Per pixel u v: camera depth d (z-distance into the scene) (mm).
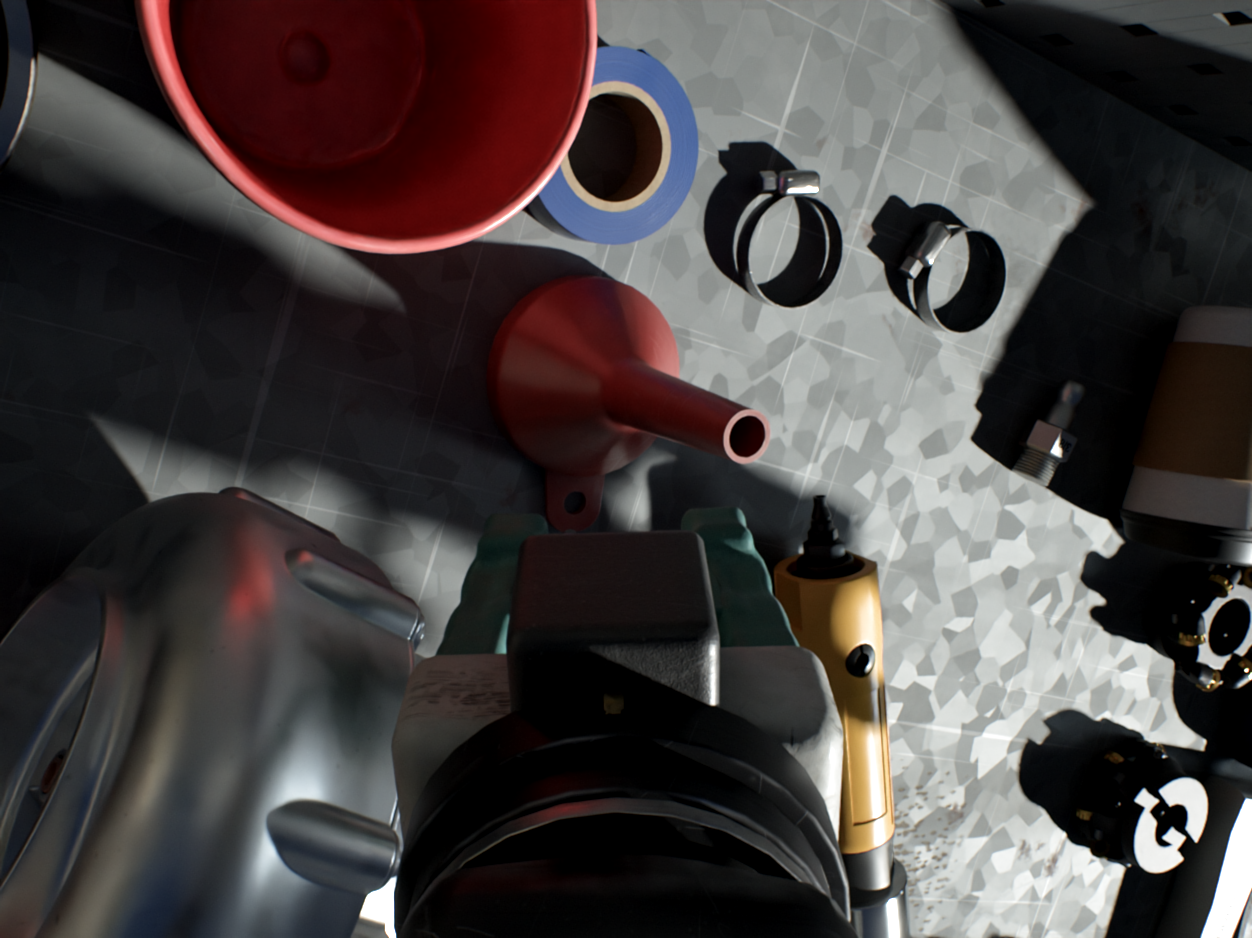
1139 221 521
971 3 443
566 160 380
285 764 243
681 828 163
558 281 403
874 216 459
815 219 448
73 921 225
